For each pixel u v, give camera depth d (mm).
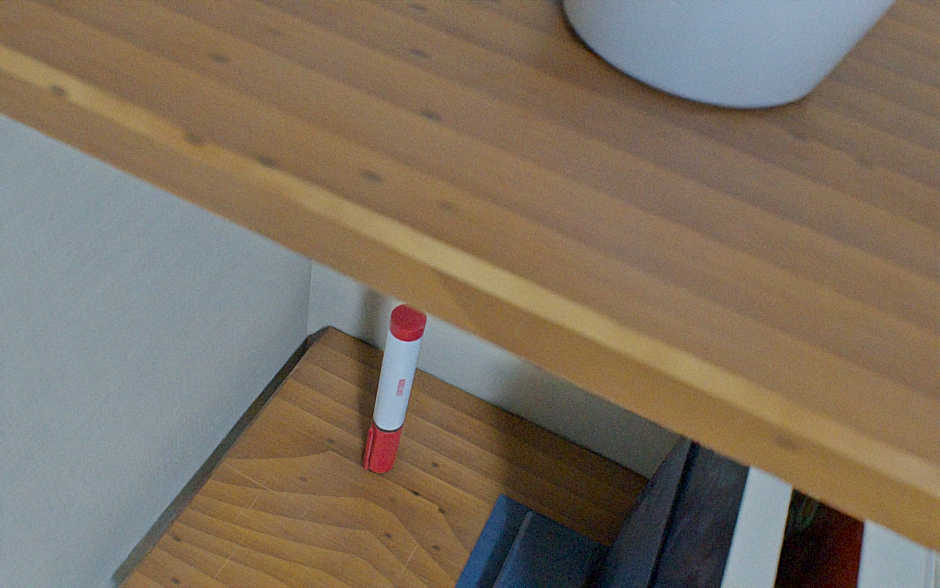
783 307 151
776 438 138
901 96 211
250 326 474
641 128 181
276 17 186
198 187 161
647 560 346
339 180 153
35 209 266
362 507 468
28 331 290
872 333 150
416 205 152
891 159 190
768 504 255
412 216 150
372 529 460
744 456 144
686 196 168
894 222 174
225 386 478
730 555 242
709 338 142
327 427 499
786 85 186
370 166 157
